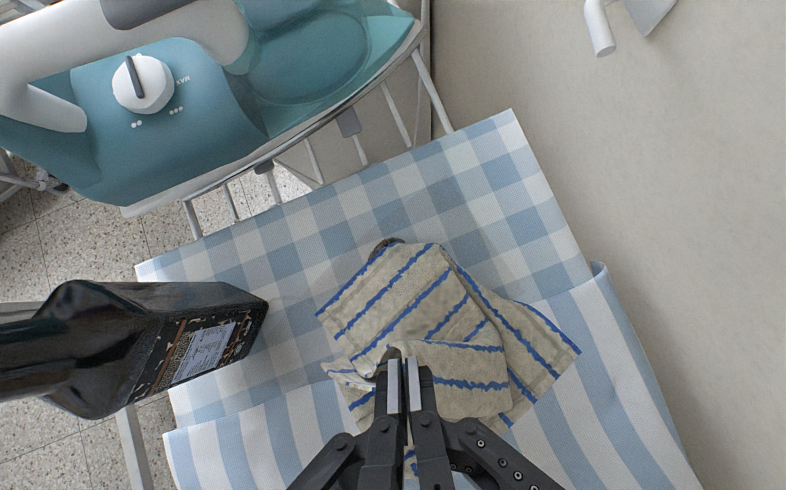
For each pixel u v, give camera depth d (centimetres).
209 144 26.3
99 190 26.5
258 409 27.9
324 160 88.4
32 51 18.9
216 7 20.7
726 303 22.1
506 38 36.2
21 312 59.9
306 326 28.7
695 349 26.8
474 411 22.7
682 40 18.0
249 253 30.1
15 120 22.1
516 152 29.3
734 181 18.4
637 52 21.0
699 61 17.6
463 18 45.1
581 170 32.3
